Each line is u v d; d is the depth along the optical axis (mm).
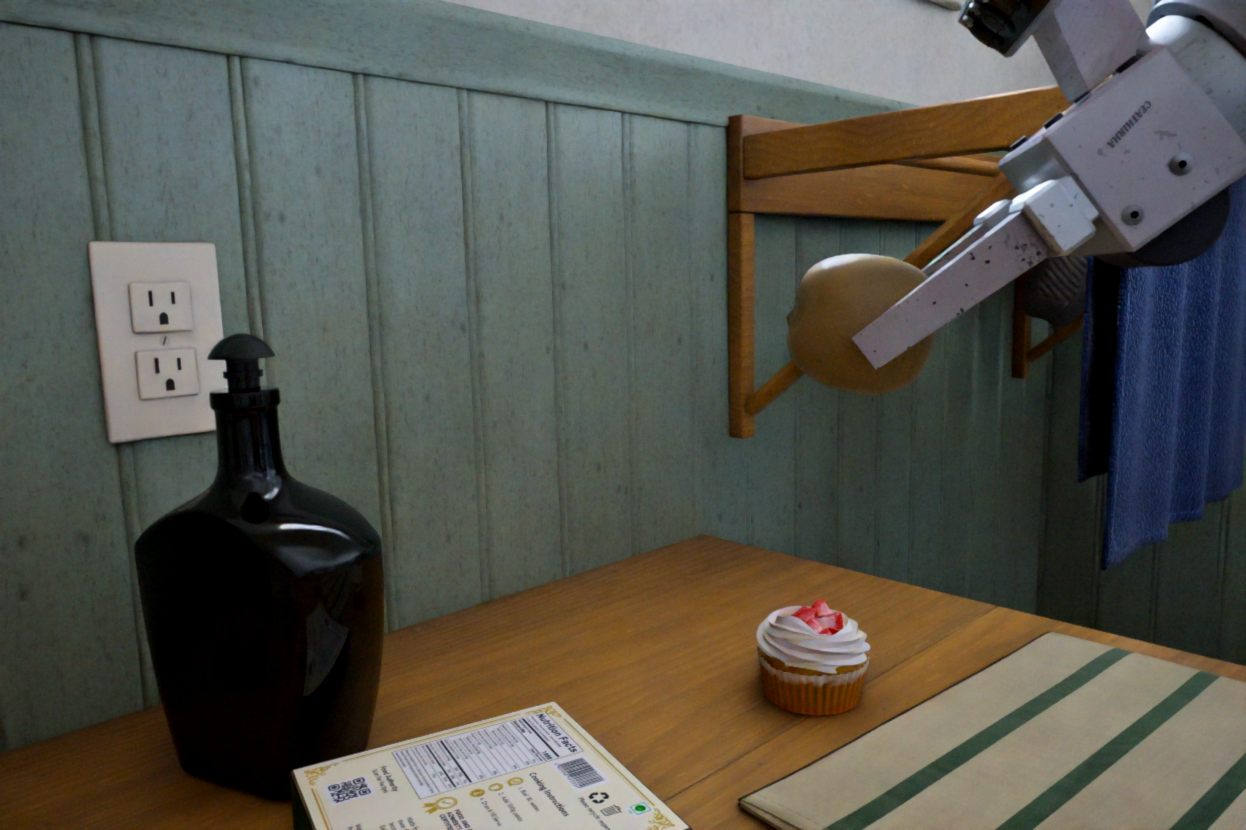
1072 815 414
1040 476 1471
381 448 654
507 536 738
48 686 521
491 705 548
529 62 706
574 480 783
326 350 618
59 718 526
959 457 1271
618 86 771
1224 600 1307
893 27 1064
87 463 525
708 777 464
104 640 539
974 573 1336
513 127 706
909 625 657
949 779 446
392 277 647
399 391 659
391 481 663
